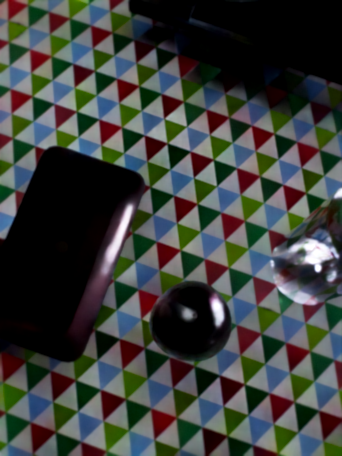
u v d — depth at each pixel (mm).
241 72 497
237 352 442
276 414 433
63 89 486
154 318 400
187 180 472
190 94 490
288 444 428
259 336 446
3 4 503
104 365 436
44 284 422
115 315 445
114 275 452
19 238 429
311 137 486
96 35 499
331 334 449
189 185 472
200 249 460
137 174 451
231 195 471
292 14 461
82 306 420
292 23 459
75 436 423
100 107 484
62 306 419
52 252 427
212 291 406
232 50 502
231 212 468
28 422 423
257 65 500
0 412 424
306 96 495
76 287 422
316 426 432
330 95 496
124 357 438
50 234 430
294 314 451
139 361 438
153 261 456
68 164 444
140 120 483
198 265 457
